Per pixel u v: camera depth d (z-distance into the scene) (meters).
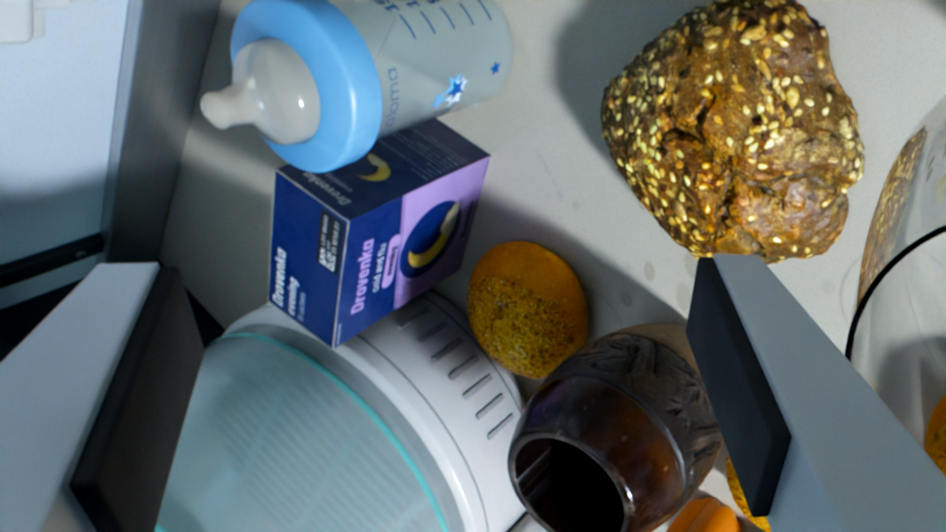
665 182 0.325
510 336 0.408
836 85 0.311
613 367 0.349
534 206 0.400
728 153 0.307
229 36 0.399
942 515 0.074
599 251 0.403
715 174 0.313
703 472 0.378
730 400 0.089
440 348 0.430
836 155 0.315
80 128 0.394
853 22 0.299
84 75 0.370
